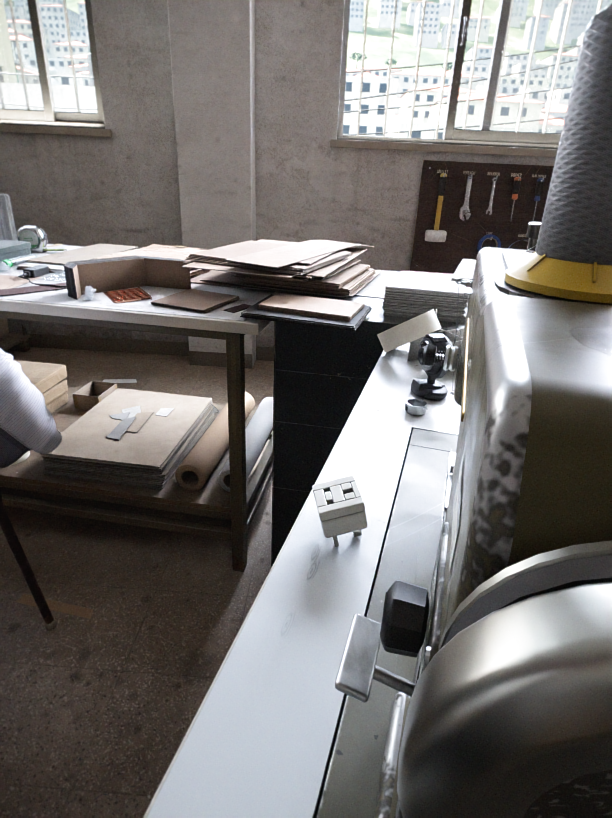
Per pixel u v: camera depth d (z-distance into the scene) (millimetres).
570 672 88
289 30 2367
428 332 899
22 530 1621
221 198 2559
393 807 261
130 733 1070
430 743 103
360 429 692
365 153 2566
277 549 1490
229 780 297
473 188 2582
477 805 103
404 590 229
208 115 2407
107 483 1487
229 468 1442
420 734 106
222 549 1581
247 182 2521
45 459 1500
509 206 2608
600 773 95
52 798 958
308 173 2618
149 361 2968
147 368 2871
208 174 2515
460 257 2726
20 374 989
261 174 2631
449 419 731
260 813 283
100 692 1148
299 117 2514
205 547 1586
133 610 1357
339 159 2584
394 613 222
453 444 666
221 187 2537
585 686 86
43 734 1061
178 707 1125
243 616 1354
